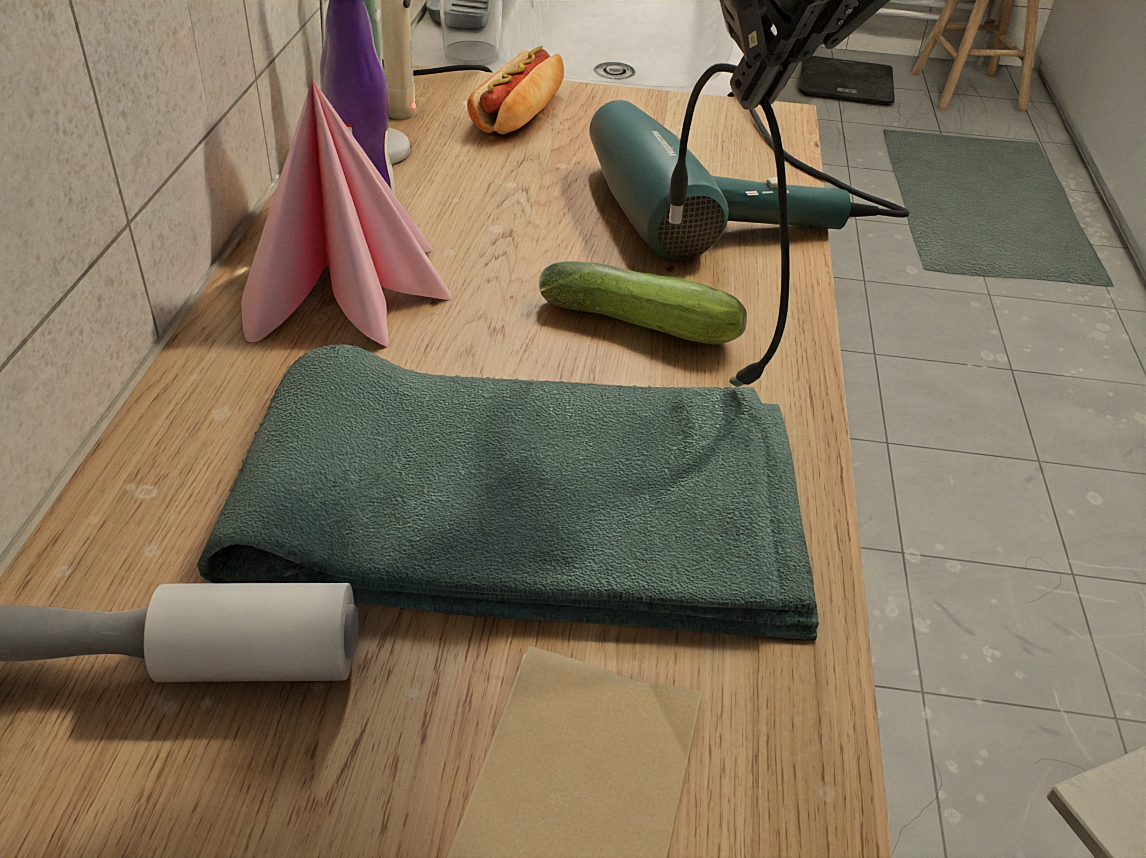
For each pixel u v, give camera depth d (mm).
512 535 637
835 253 2663
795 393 789
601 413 727
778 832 525
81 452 700
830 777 550
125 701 563
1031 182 2985
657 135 922
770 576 621
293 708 565
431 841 513
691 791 540
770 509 672
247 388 762
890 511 1978
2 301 604
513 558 622
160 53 750
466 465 684
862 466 2069
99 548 642
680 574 619
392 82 1073
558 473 683
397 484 668
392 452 689
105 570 630
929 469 2071
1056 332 2448
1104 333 2454
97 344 713
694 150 1080
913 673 1702
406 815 523
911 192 2907
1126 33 2873
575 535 640
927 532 1942
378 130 867
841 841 523
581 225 957
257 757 542
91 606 609
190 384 763
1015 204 2876
